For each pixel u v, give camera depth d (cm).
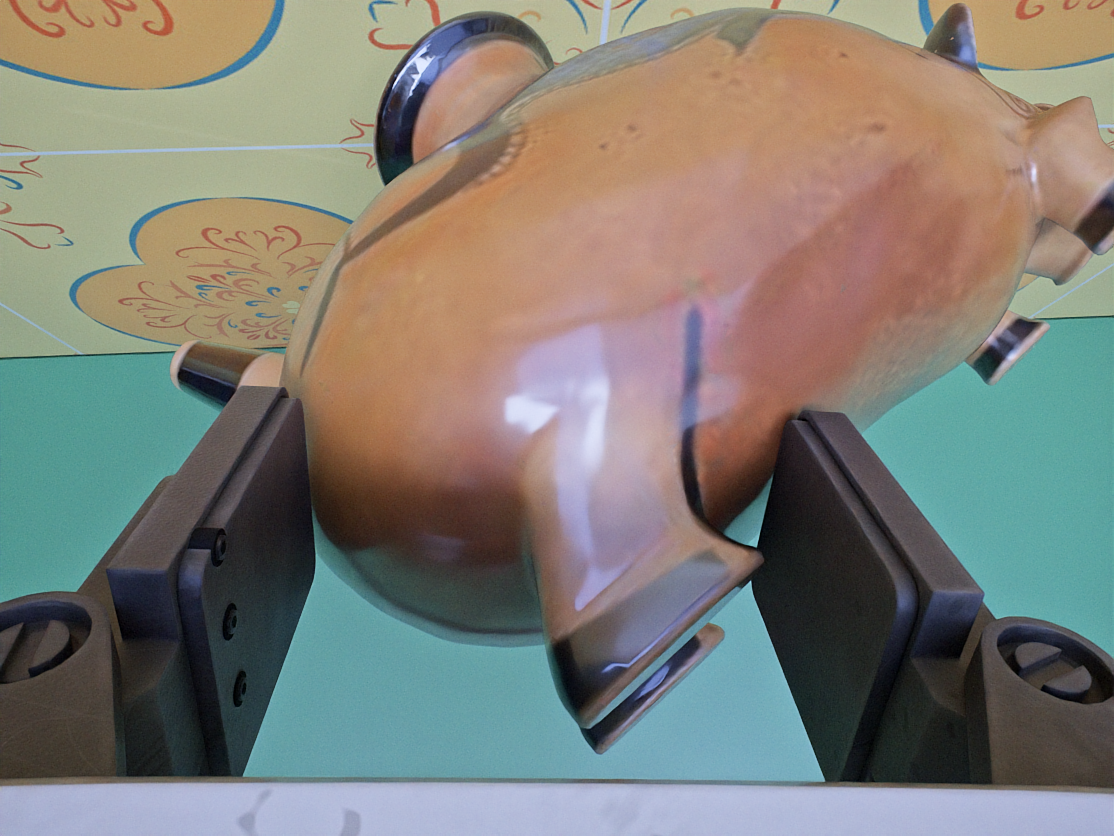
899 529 8.3
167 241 26.4
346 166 22.8
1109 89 21.3
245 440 8.9
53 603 6.8
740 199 10.2
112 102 19.6
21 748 5.5
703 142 10.4
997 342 15.6
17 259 27.0
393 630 33.1
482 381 9.6
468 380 9.6
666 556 9.6
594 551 9.6
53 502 34.0
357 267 10.7
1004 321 15.8
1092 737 6.3
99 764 5.4
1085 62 20.2
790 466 10.7
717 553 9.7
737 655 33.3
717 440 10.2
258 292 30.5
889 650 7.9
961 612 7.5
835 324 10.8
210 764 8.2
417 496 10.1
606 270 9.7
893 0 17.8
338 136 21.4
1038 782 5.9
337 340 10.5
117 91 19.3
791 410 10.9
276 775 31.5
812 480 9.9
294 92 19.6
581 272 9.7
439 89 15.8
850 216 10.6
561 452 9.5
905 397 14.3
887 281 11.1
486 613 11.1
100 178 22.7
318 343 10.8
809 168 10.4
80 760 5.5
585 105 10.9
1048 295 35.2
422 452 9.9
